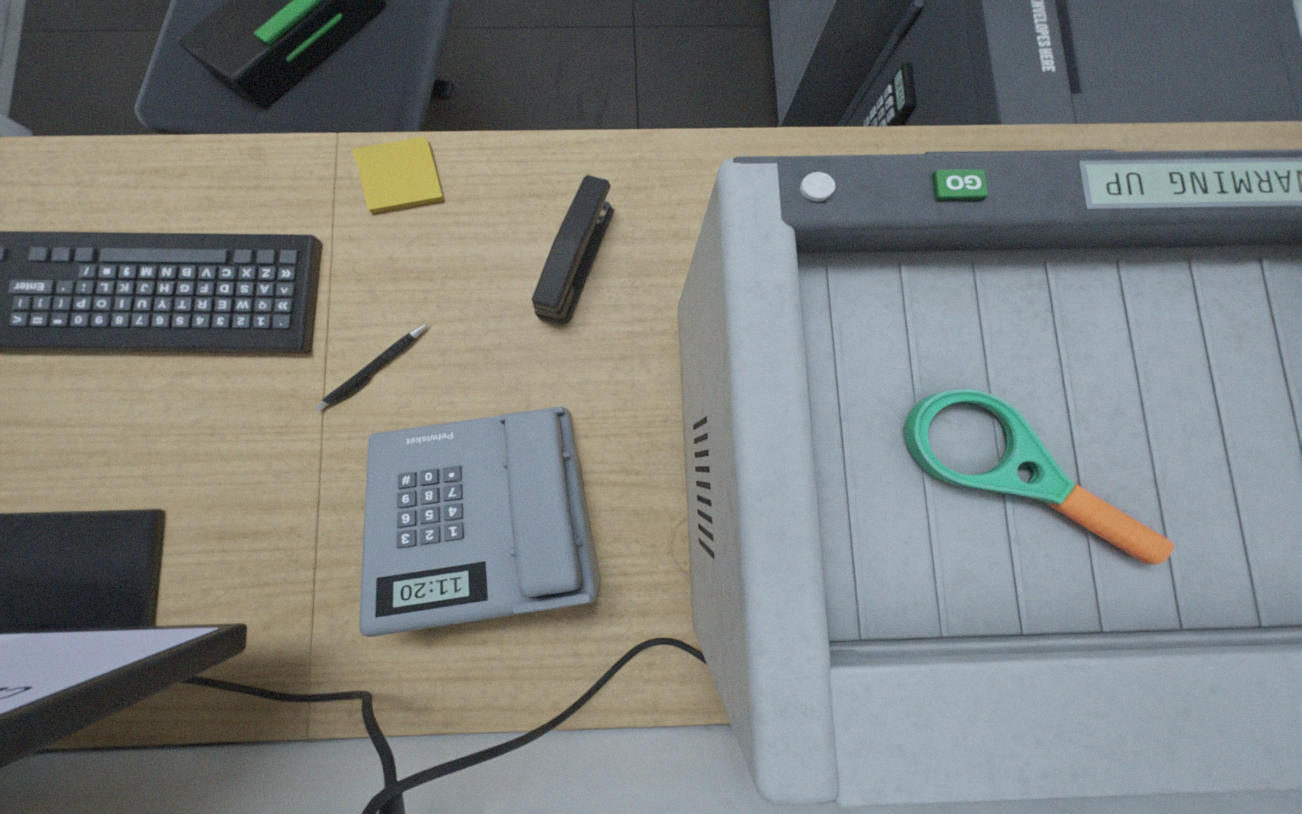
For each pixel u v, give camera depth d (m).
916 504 0.278
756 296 0.257
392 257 0.517
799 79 1.105
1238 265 0.301
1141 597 0.273
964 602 0.271
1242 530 0.278
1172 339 0.294
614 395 0.502
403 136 0.536
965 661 0.239
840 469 0.280
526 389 0.501
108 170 0.525
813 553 0.240
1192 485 0.282
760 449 0.246
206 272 0.491
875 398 0.286
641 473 0.491
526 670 0.465
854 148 0.543
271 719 0.455
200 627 0.354
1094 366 0.291
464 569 0.415
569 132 0.540
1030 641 0.263
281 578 0.472
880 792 0.227
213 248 0.498
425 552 0.423
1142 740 0.232
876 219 0.264
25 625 0.448
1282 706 0.235
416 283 0.514
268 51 0.783
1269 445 0.286
